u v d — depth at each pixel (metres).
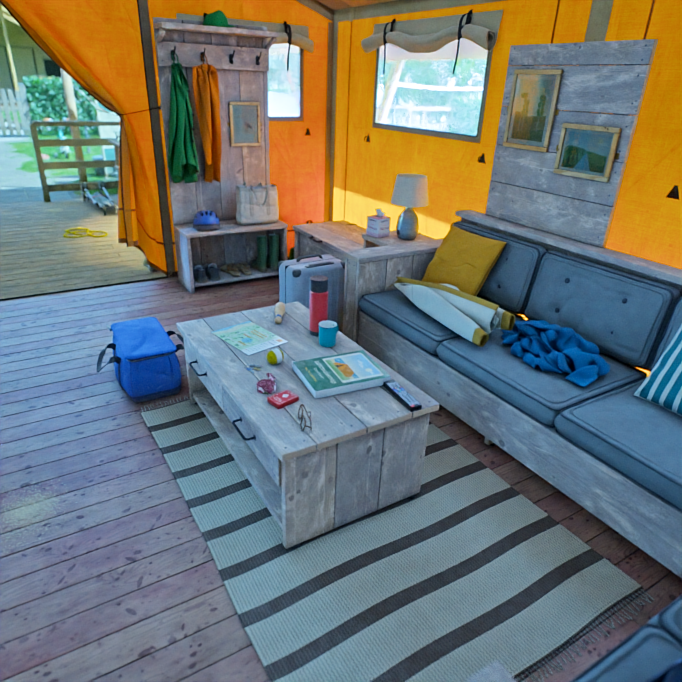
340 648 1.567
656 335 2.272
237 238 4.466
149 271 4.549
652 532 1.818
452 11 3.253
